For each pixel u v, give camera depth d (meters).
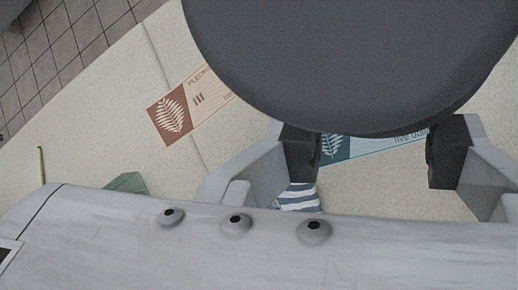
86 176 0.455
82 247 0.064
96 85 0.448
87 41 1.611
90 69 0.452
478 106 0.305
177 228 0.063
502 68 0.296
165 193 0.412
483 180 0.072
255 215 0.063
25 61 1.780
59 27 1.685
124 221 0.067
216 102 0.390
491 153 0.071
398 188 0.331
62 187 0.083
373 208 0.338
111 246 0.063
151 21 0.419
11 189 0.516
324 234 0.054
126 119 0.431
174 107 0.404
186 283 0.053
